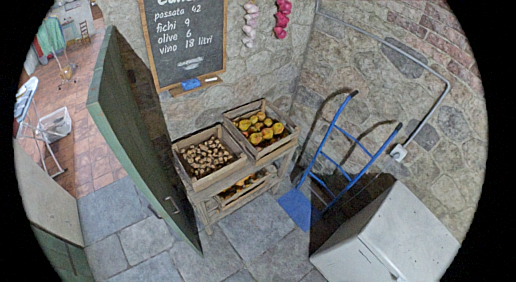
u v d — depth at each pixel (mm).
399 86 924
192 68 918
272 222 1633
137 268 1212
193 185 932
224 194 1464
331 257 1097
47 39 2121
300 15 1114
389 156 1140
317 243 1514
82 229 1311
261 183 1562
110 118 302
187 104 1067
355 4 908
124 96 525
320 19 1163
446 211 837
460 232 748
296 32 1193
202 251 1402
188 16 726
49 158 1739
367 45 982
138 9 591
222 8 790
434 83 737
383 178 1230
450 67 631
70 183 1594
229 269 1324
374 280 806
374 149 1225
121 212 1514
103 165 1824
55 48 2342
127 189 1683
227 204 1410
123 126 399
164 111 998
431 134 842
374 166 1270
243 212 1678
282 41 1179
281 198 1801
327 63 1283
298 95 1658
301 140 1864
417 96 849
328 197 1843
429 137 859
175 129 1131
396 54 859
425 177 939
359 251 851
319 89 1446
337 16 1052
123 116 431
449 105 704
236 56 1056
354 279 960
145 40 676
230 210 1387
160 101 941
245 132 1246
